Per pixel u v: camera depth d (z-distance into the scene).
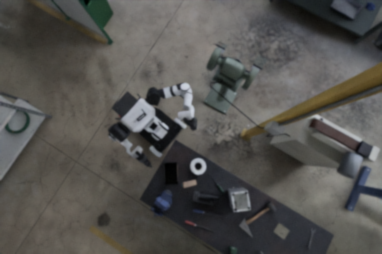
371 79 0.773
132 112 1.664
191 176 2.008
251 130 2.515
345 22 2.971
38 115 2.867
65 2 2.672
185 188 1.991
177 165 2.028
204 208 1.957
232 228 1.923
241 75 1.942
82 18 2.897
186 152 2.047
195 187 1.991
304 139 2.094
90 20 2.781
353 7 3.005
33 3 3.332
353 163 1.880
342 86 0.954
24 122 2.854
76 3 2.482
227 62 1.926
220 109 2.950
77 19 3.079
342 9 3.004
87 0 3.051
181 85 1.714
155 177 2.014
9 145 2.805
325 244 1.884
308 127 2.070
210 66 1.962
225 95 2.764
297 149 2.371
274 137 2.798
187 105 1.632
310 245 1.886
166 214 1.955
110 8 3.144
